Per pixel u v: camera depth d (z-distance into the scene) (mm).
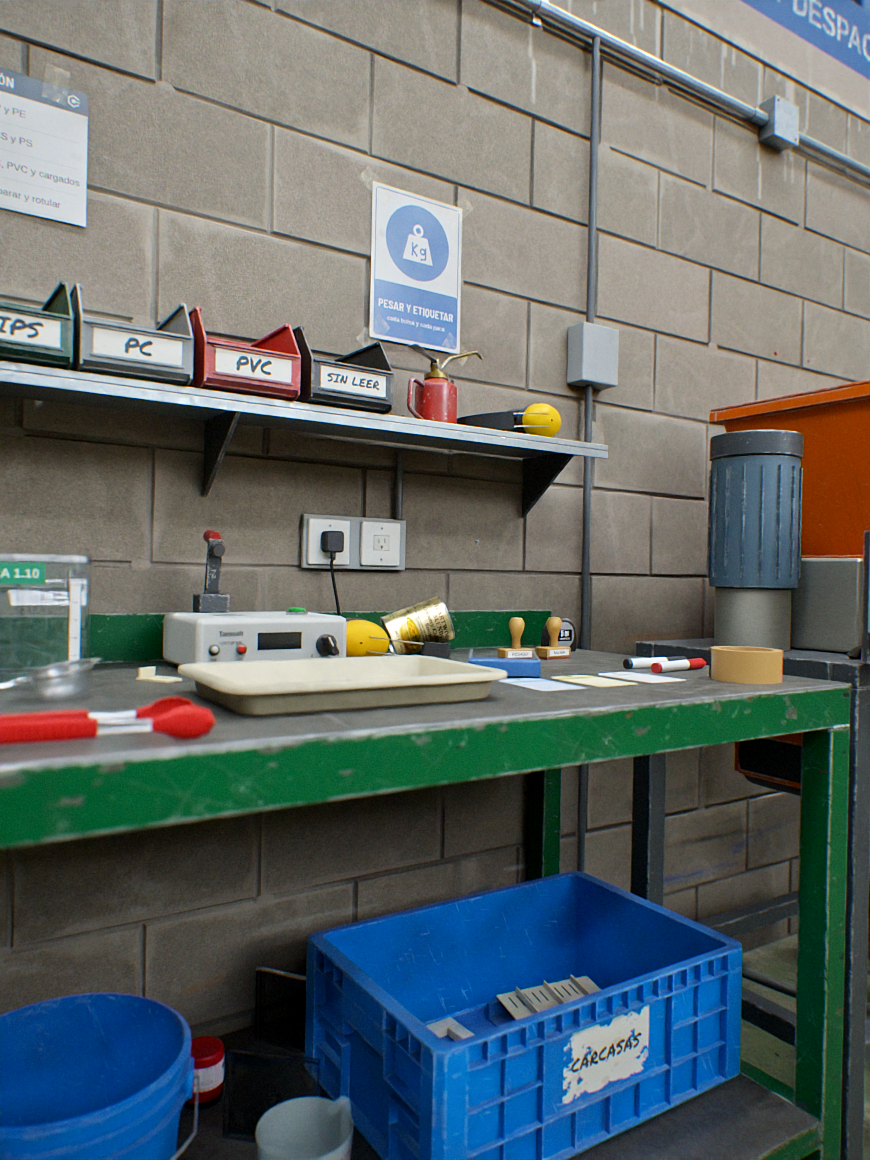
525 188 1822
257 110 1487
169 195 1405
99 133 1341
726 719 1117
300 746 779
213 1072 1259
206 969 1457
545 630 1704
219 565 1334
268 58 1496
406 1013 1123
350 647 1387
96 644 1336
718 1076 1338
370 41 1608
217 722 843
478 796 1777
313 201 1547
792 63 2328
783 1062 1760
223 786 739
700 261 2139
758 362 2277
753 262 2255
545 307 1858
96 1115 835
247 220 1481
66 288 1143
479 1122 1079
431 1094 1039
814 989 1268
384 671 1178
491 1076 1088
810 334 2399
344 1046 1259
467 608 1753
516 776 1833
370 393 1362
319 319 1557
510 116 1794
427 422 1453
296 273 1532
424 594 1694
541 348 1852
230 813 743
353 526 1588
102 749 707
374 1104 1201
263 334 1496
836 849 1263
